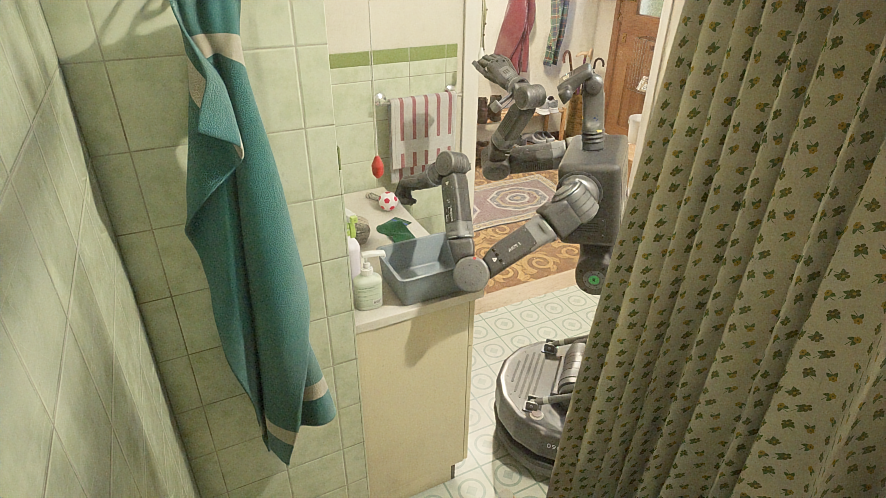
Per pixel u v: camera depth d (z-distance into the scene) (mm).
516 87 1622
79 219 725
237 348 1077
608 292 961
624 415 997
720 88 702
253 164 936
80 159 837
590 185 1473
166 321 1129
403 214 2013
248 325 1078
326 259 1231
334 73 1952
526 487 1955
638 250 865
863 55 598
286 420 1180
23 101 585
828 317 647
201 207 999
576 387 1076
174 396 1218
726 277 760
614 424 997
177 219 1045
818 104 616
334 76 1956
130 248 1031
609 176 1477
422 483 1913
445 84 2163
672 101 792
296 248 1048
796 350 668
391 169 2166
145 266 1059
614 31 4494
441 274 1521
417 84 2111
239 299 1040
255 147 929
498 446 2107
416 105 2052
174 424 1200
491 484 1964
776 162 683
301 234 1175
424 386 1691
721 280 761
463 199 1468
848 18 575
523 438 1923
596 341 1022
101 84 893
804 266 648
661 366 904
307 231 1178
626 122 4633
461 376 1747
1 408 350
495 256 1434
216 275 1035
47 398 439
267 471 1445
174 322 1138
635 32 4324
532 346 2227
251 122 914
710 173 769
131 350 882
